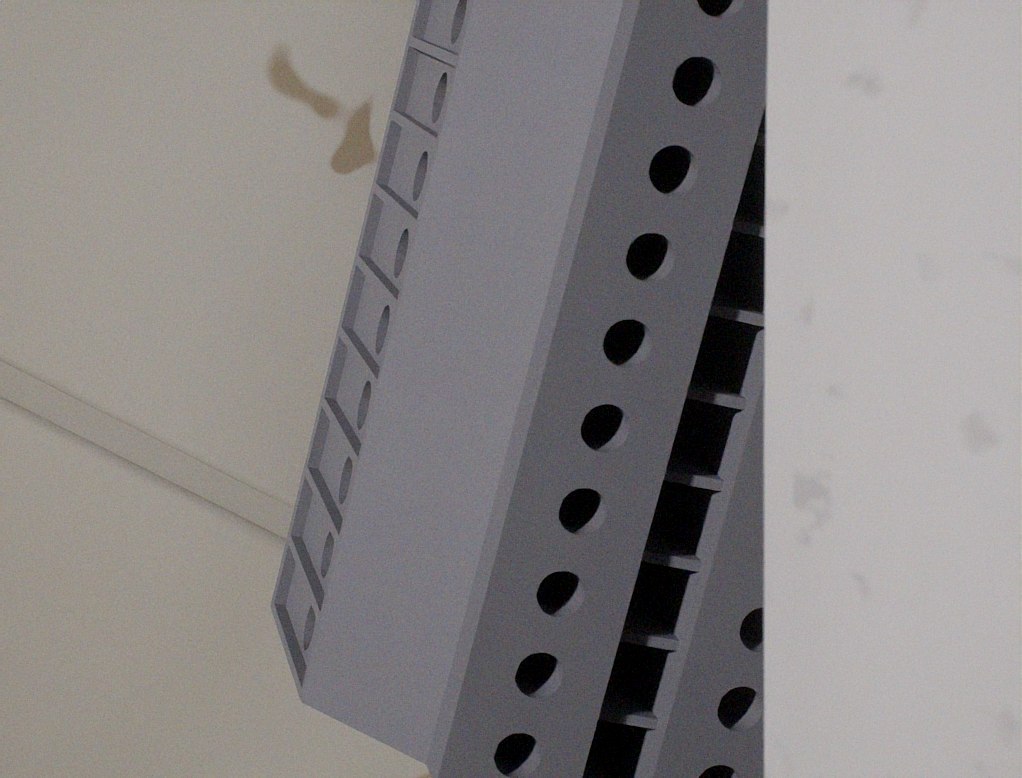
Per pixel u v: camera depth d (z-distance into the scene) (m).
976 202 0.077
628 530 0.151
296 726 0.197
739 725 0.158
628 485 0.151
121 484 0.189
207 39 0.182
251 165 0.185
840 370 0.091
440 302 0.156
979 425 0.077
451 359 0.155
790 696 0.100
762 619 0.161
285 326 0.189
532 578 0.151
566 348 0.147
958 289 0.079
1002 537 0.075
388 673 0.158
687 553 0.157
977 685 0.077
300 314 0.189
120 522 0.190
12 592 0.189
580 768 0.155
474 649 0.151
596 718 0.154
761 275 0.155
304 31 0.183
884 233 0.086
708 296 0.149
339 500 0.170
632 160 0.145
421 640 0.157
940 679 0.081
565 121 0.150
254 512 0.193
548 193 0.150
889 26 0.086
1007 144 0.075
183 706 0.195
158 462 0.190
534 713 0.153
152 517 0.190
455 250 0.155
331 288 0.189
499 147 0.153
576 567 0.151
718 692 0.156
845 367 0.091
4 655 0.190
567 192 0.150
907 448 0.083
